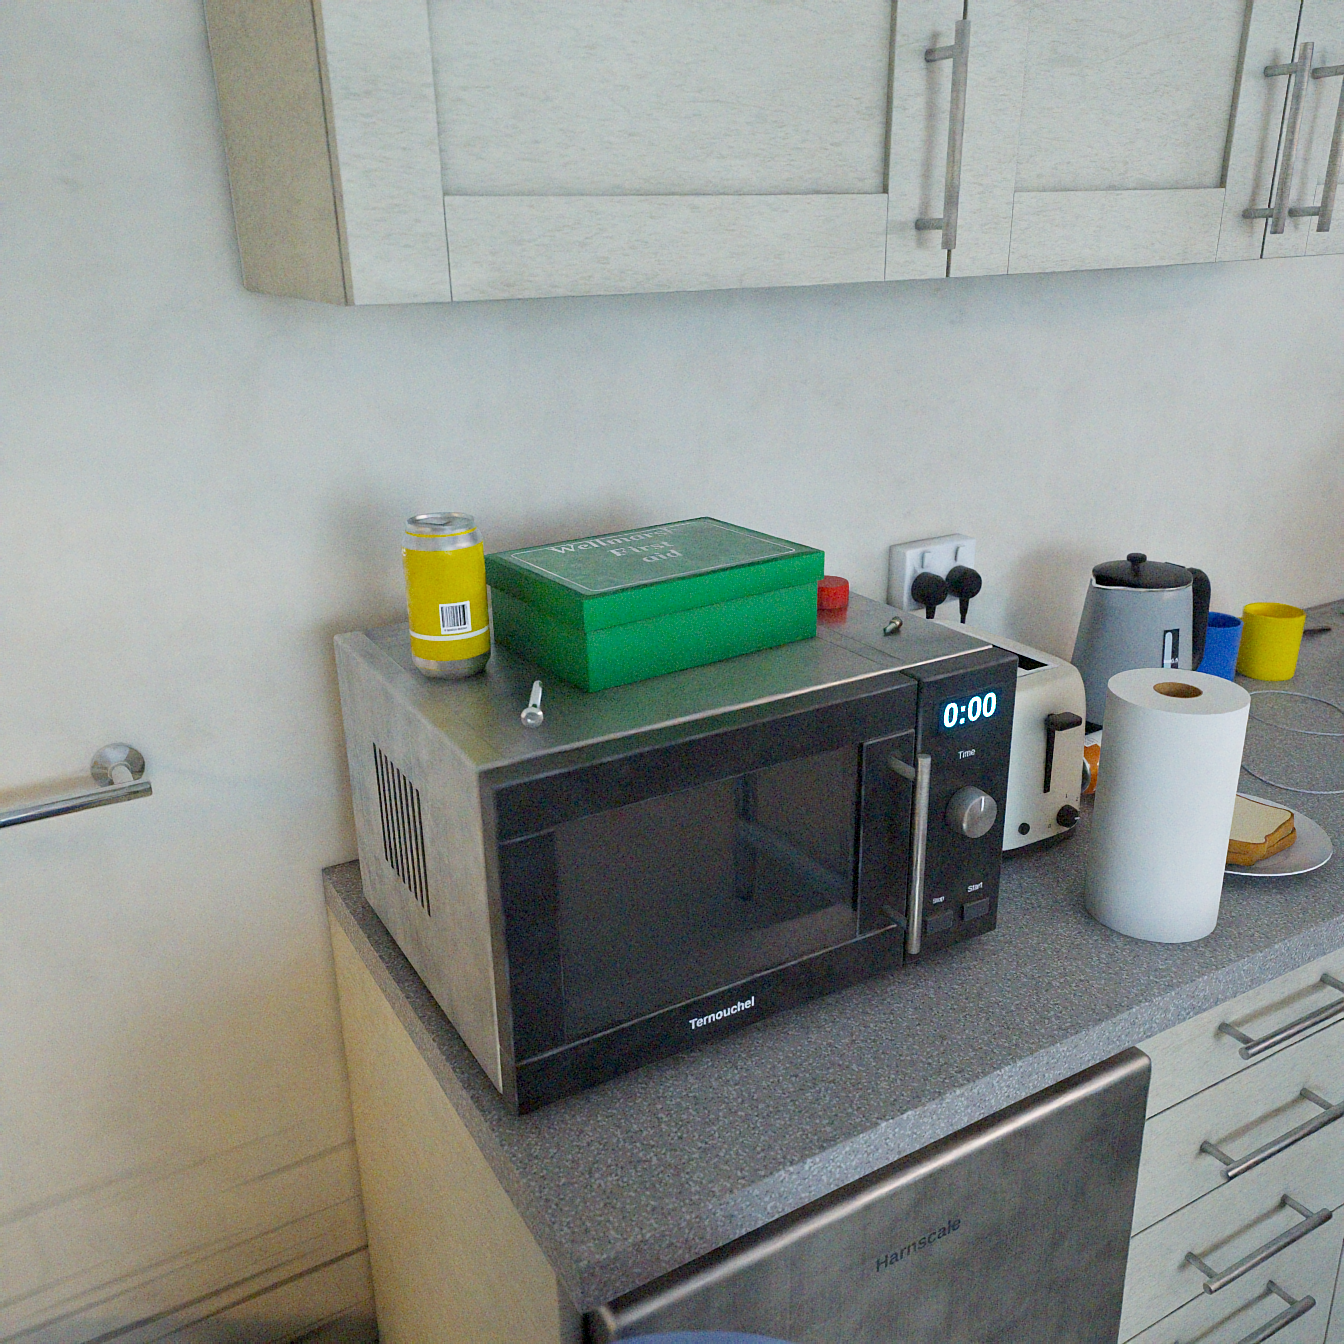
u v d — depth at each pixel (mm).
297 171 883
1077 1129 1057
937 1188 978
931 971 1105
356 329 1162
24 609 1087
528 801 834
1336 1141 1412
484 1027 939
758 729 921
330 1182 1427
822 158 995
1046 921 1181
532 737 890
